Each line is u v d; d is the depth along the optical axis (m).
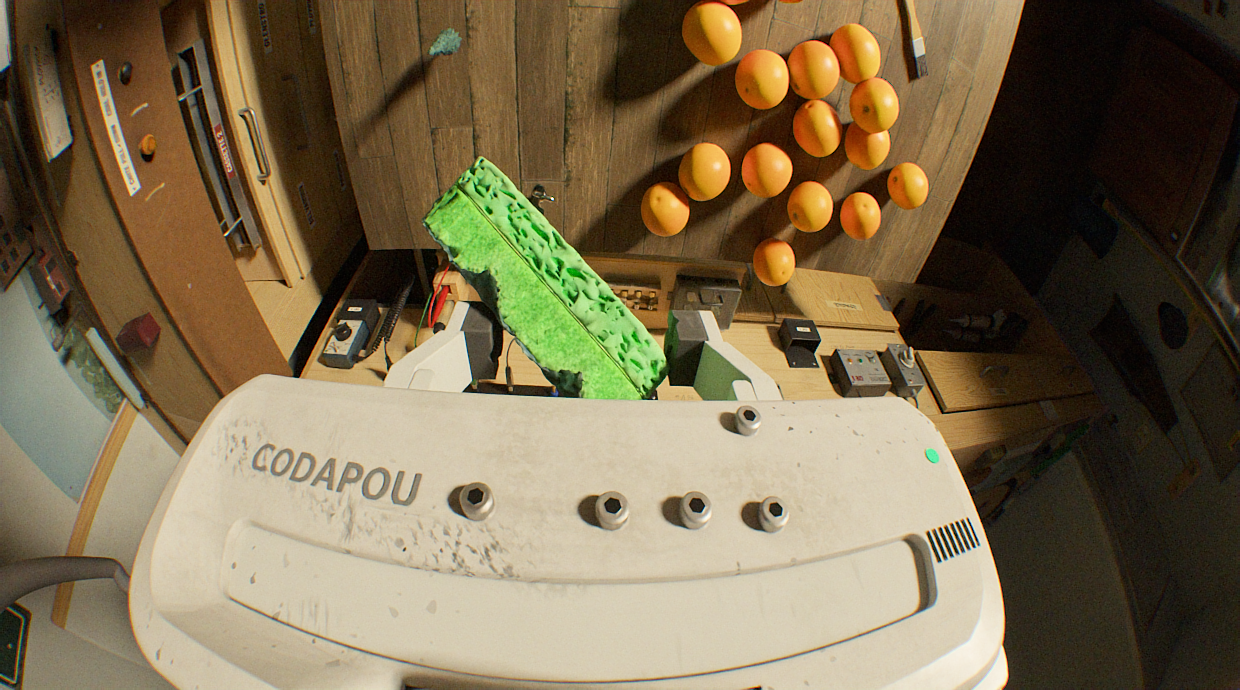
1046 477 1.063
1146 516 0.633
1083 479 0.842
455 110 0.442
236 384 0.478
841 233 0.574
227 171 0.471
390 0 0.337
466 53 0.396
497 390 0.678
